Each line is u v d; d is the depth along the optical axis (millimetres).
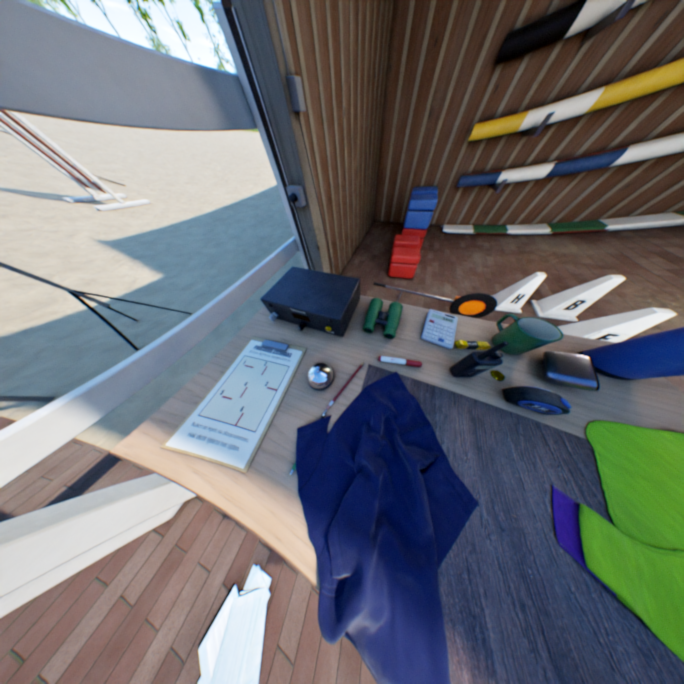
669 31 1648
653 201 2145
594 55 1705
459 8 1694
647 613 275
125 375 578
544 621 268
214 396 444
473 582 276
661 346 381
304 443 362
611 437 374
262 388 449
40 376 1351
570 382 402
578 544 298
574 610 274
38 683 726
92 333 1575
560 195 2190
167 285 1996
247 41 638
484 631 261
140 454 389
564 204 2240
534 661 256
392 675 246
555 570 286
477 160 2132
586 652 262
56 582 620
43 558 536
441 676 242
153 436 406
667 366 385
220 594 733
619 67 1724
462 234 2489
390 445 353
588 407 405
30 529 512
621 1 1559
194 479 354
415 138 2148
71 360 1417
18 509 954
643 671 262
